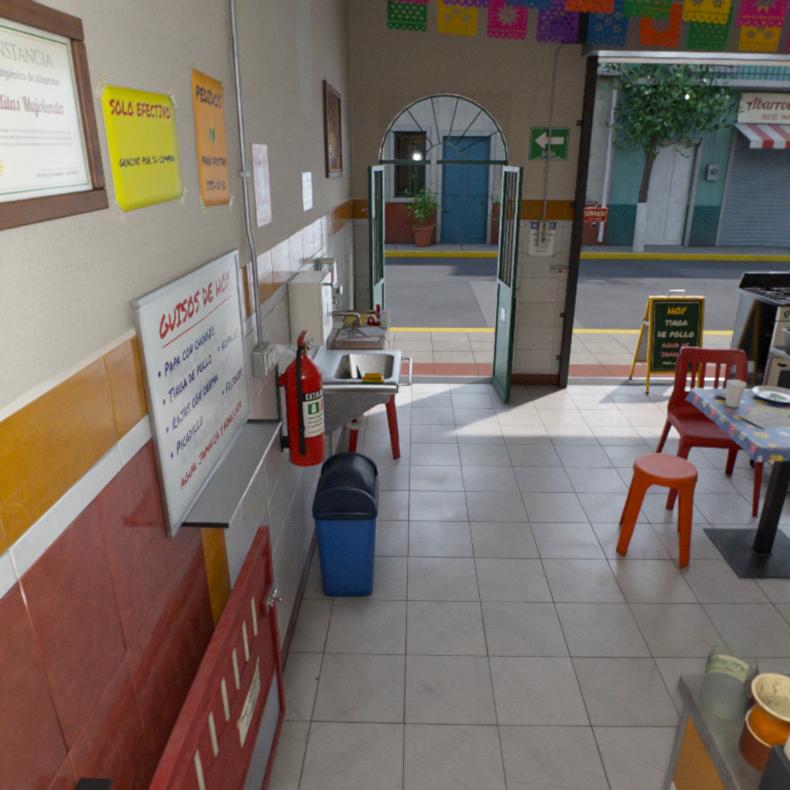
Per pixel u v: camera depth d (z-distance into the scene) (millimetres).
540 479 3810
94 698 951
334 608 2713
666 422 3716
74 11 883
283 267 2322
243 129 1707
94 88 947
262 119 2001
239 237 1762
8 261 753
